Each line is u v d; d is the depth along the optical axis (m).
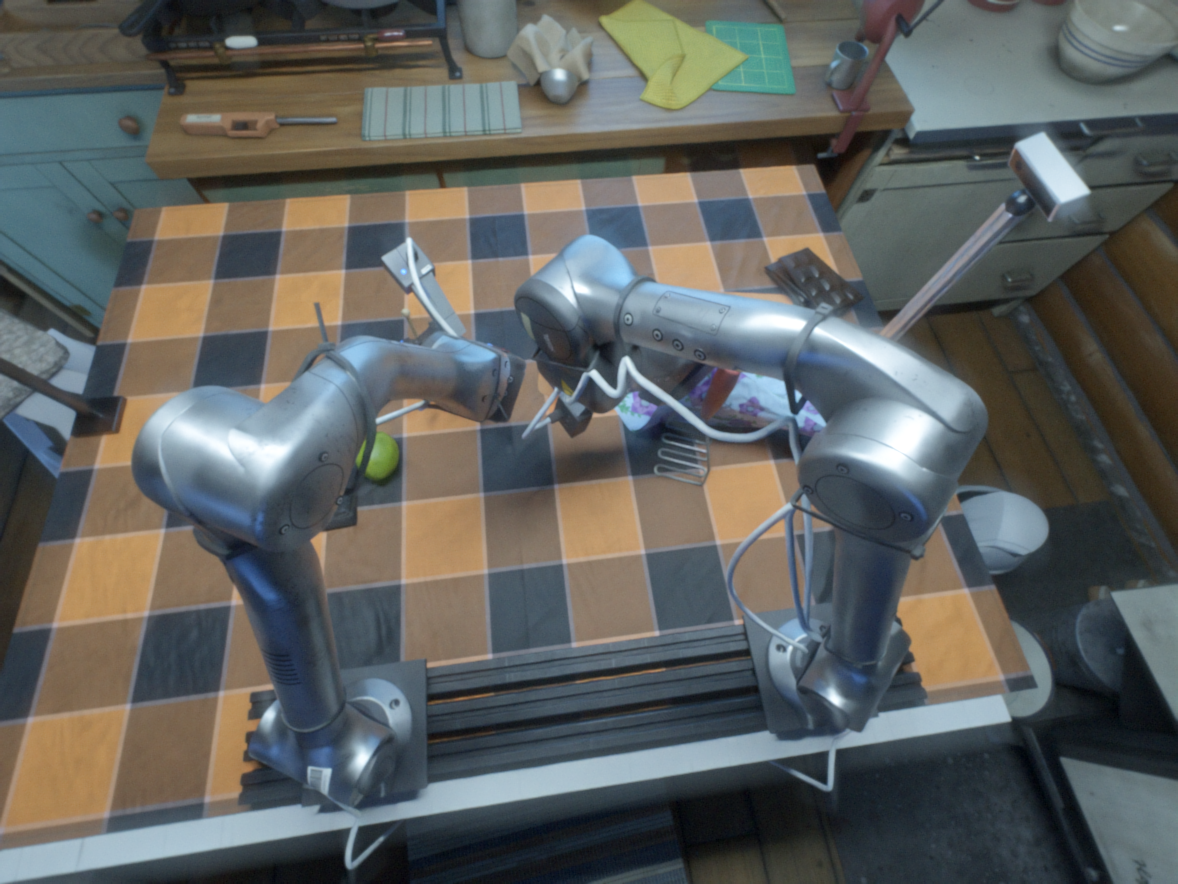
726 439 0.319
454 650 0.632
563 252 0.342
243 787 0.548
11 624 1.405
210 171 0.933
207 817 0.558
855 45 1.010
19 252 1.385
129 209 1.315
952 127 1.076
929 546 0.702
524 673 0.596
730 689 0.624
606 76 1.032
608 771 0.589
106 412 0.730
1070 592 1.529
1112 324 1.599
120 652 0.619
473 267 0.869
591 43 0.986
